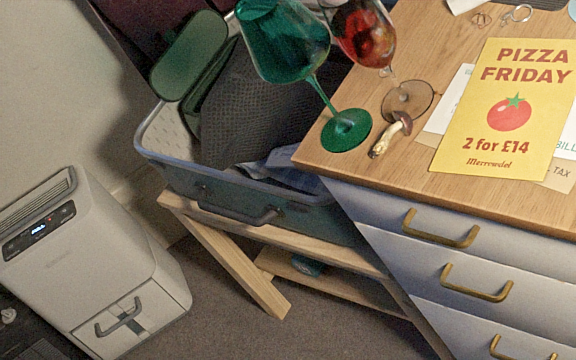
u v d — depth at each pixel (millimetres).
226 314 2259
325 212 1580
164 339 2276
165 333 2286
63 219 2041
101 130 2223
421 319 1731
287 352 2137
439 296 1541
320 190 1678
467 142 1262
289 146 1723
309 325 2161
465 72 1342
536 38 1342
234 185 1675
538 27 1353
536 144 1222
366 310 2134
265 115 1826
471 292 1370
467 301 1501
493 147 1243
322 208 1573
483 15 1405
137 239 2175
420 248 1423
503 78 1309
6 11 1983
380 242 1480
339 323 2137
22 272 2031
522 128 1245
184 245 2437
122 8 1865
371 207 1390
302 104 1771
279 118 1799
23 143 2156
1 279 2022
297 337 2152
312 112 1752
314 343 2127
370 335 2091
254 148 1772
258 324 2210
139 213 2361
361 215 1431
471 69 1342
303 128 1735
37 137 2163
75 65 2112
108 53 2131
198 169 1695
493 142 1248
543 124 1238
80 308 2145
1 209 2219
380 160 1304
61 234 2023
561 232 1147
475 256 1358
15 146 2152
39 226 2054
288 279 2259
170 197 1909
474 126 1275
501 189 1207
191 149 1914
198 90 1861
